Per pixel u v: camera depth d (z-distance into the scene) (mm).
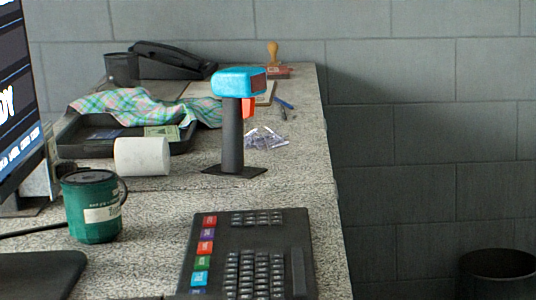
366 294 3094
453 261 3115
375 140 2913
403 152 2945
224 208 1456
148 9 2643
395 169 2960
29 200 1465
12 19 1197
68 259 1207
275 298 1078
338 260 1254
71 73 2662
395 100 2880
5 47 1160
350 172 2933
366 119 2883
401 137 2926
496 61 2901
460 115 2939
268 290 1107
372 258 3053
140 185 1564
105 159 1714
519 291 2845
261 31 2726
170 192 1530
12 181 1163
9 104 1163
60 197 1495
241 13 2697
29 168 1238
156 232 1347
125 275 1192
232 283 1117
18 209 1413
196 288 1109
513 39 2887
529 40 2898
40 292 1105
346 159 2916
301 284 1117
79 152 1703
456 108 2929
